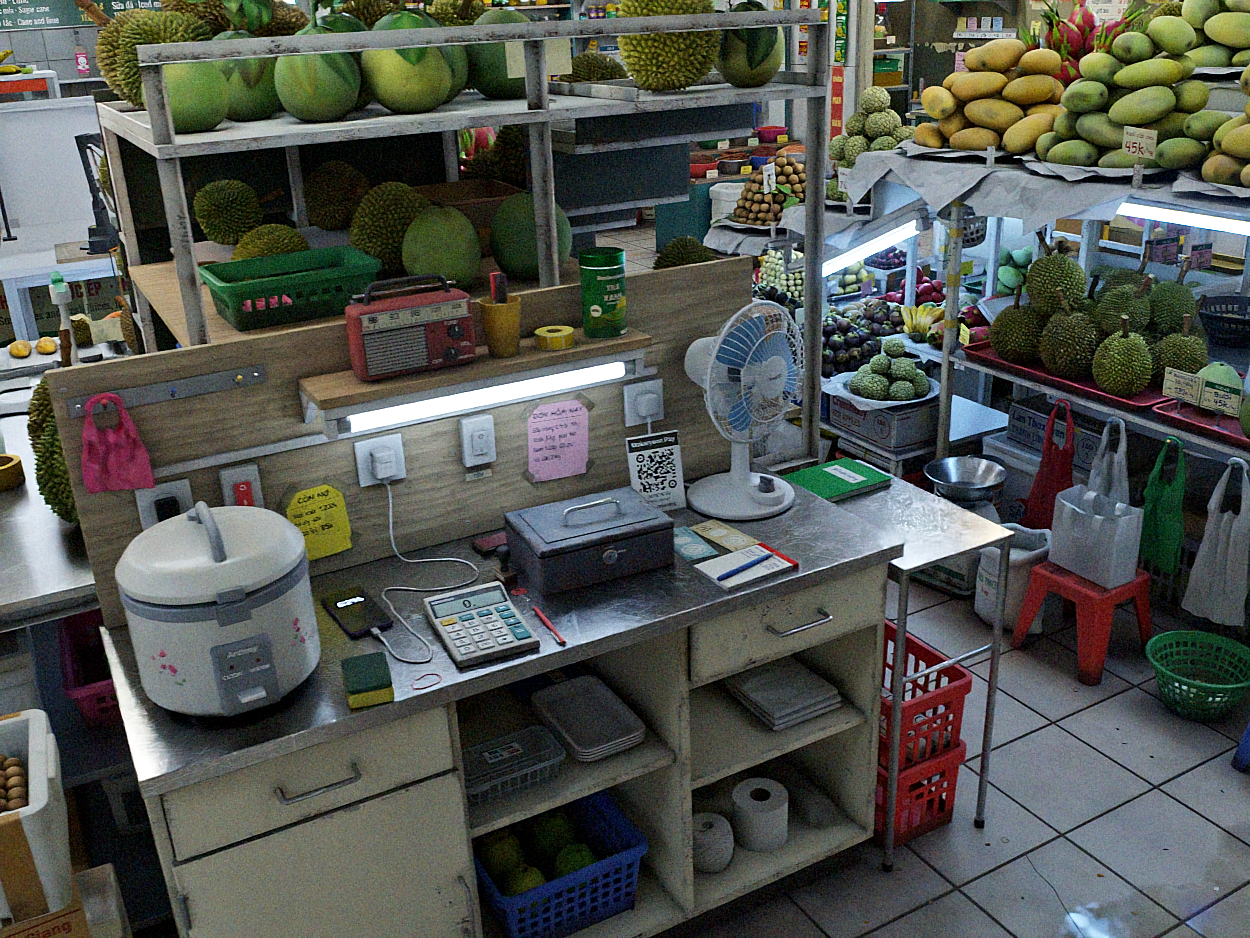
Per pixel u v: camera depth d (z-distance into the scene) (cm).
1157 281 398.3
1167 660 291.3
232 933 166.5
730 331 213.3
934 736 241.9
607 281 201.1
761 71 236.4
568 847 219.0
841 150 400.6
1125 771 263.0
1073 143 309.9
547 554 190.4
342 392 183.0
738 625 195.8
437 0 271.7
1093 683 295.4
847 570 201.6
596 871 204.6
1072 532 297.0
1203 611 292.4
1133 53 302.2
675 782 206.2
